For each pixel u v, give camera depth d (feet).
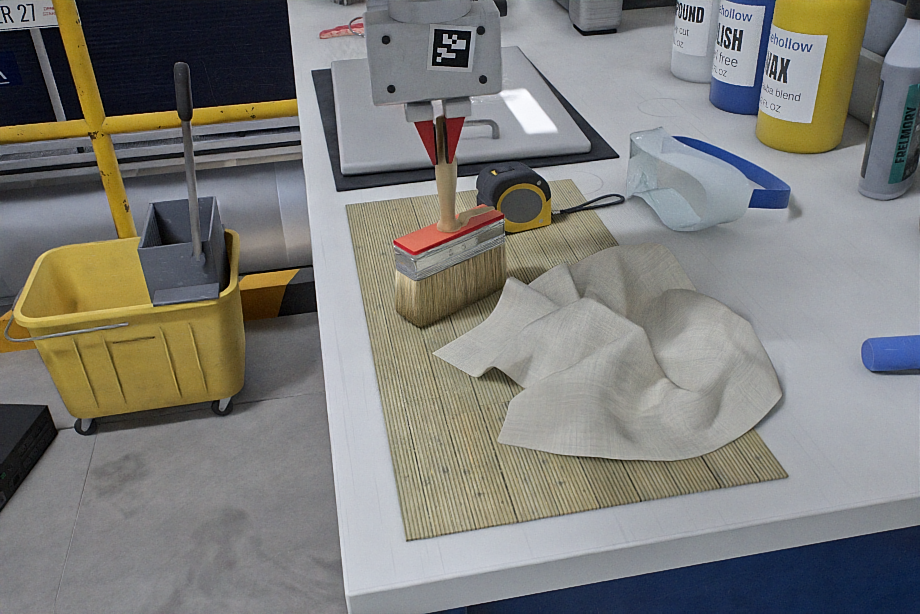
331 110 3.981
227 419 6.799
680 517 1.834
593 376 2.053
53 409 6.988
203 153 11.767
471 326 2.455
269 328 7.863
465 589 1.752
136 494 6.140
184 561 5.609
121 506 6.047
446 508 1.868
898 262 2.680
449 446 2.034
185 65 5.324
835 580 2.525
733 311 2.485
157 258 6.026
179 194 12.305
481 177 2.853
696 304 2.284
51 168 11.497
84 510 6.028
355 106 3.860
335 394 2.230
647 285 2.528
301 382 7.166
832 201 3.046
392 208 3.111
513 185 2.813
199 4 10.947
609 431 1.989
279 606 5.284
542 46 4.753
